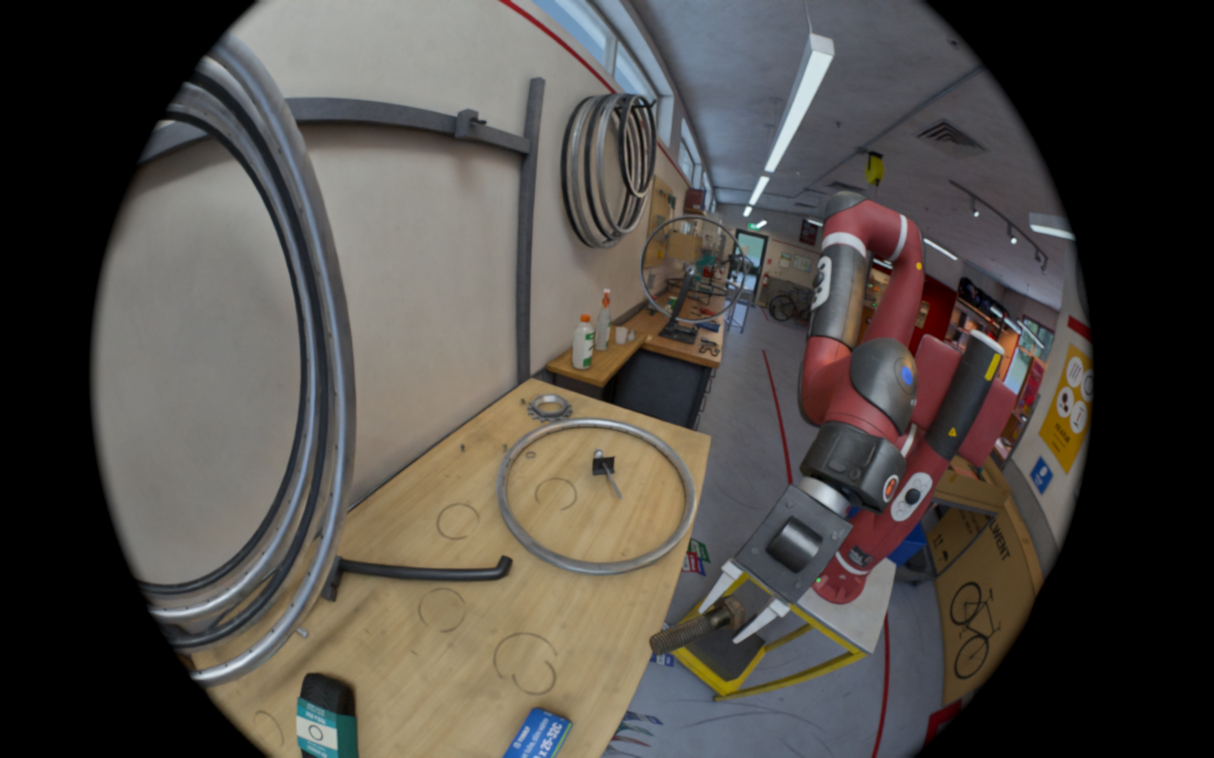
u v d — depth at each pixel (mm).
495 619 328
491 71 424
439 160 446
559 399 845
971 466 728
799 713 481
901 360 186
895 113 739
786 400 2994
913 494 292
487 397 841
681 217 1468
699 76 1337
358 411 460
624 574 420
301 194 129
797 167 2796
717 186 5177
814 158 2284
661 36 936
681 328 1764
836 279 349
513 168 636
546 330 1048
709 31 799
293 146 100
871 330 421
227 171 112
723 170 3875
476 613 330
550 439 712
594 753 158
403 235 450
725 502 1724
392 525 431
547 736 139
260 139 86
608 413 832
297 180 120
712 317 1628
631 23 765
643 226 1730
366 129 285
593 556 448
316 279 204
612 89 873
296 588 247
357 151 294
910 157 1135
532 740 133
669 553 458
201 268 132
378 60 217
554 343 1130
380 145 325
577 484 593
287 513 234
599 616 352
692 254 2355
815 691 556
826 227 396
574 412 822
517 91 518
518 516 506
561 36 515
